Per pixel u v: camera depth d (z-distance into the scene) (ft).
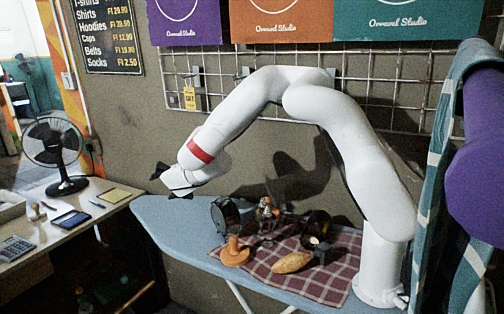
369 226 2.464
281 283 2.863
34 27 21.957
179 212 4.074
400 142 3.162
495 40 2.531
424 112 2.961
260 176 4.202
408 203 2.013
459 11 2.385
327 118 2.114
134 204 4.322
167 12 3.722
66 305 5.560
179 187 3.361
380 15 2.645
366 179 1.991
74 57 5.297
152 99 4.730
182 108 4.486
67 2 4.945
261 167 4.142
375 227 2.126
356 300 2.646
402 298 2.527
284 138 3.819
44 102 23.794
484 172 0.257
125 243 6.630
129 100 5.001
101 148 5.862
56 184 5.559
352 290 2.747
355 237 3.411
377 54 2.991
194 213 4.034
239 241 3.458
